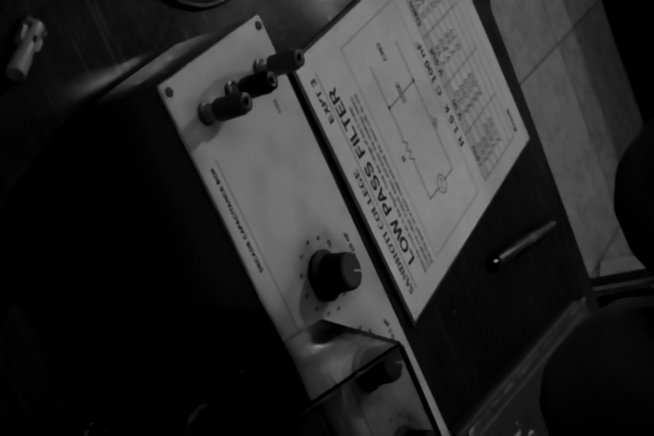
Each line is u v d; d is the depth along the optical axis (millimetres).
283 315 656
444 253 946
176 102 615
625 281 2568
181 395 679
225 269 645
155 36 716
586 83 3754
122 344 649
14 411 580
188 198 633
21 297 597
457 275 963
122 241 663
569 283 1140
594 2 3957
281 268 662
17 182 608
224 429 588
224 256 641
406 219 909
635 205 115
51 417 598
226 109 618
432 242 934
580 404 122
